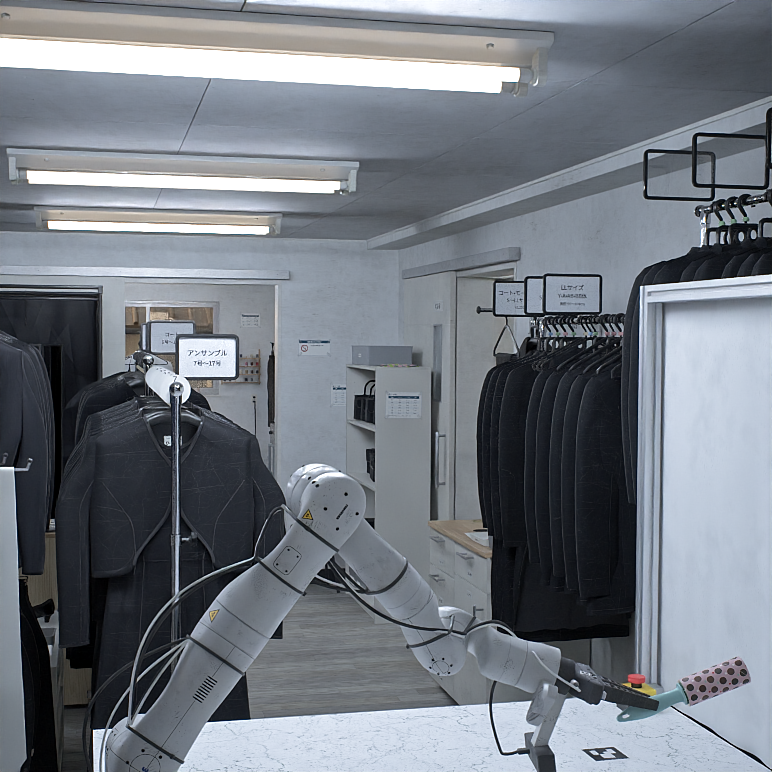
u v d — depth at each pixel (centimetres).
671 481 289.7
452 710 285.5
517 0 251.9
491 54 279.8
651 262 479.0
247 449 344.5
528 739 191.1
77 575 335.3
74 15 255.0
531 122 393.9
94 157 460.7
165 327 459.6
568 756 254.5
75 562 335.1
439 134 418.2
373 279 876.5
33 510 330.5
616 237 511.2
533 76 279.3
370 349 784.7
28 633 373.6
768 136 296.9
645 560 294.2
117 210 663.8
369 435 840.9
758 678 254.2
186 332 461.4
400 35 270.4
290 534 167.8
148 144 443.9
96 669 360.5
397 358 789.7
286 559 167.5
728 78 325.8
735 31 276.1
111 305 831.9
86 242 831.3
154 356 1118.7
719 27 272.7
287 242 861.7
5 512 283.3
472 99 356.6
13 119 394.3
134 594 340.2
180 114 383.6
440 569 599.8
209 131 415.0
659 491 294.4
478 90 290.8
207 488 341.6
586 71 318.3
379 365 787.2
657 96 350.5
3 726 285.1
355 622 757.8
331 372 872.4
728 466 264.2
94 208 661.1
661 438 295.7
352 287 873.3
